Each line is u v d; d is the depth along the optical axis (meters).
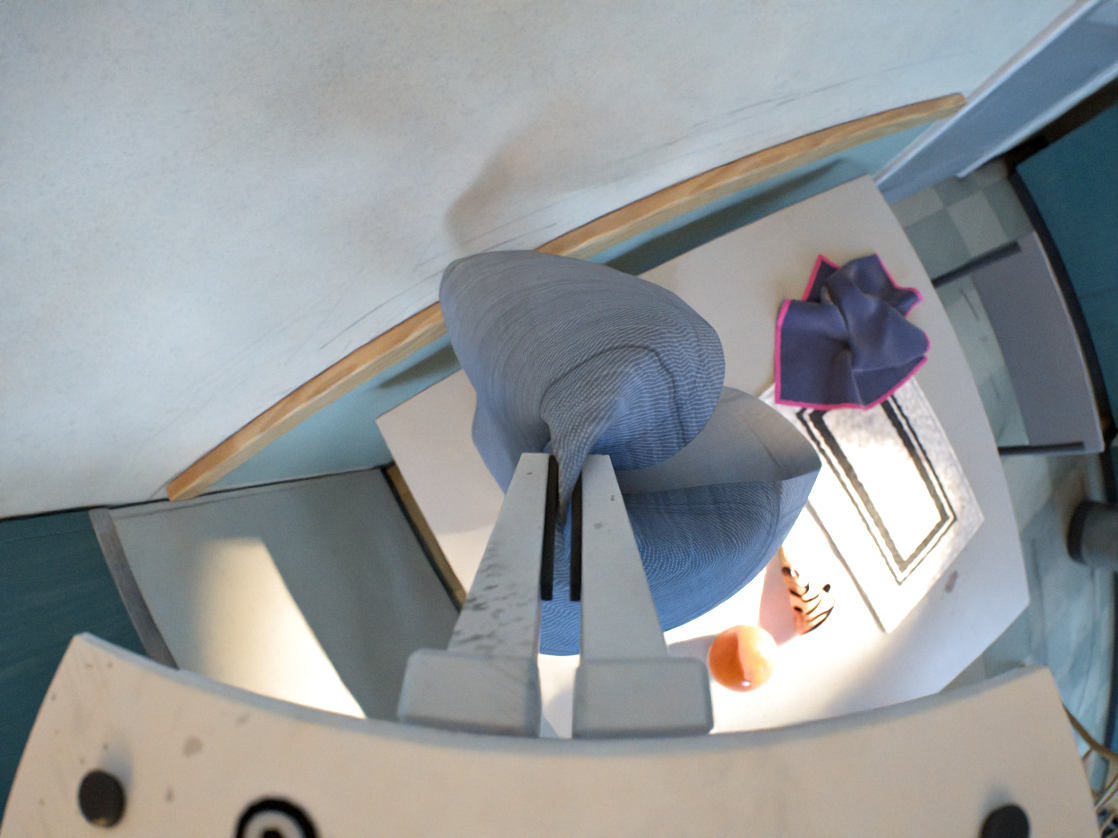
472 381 0.263
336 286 0.308
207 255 0.196
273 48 0.115
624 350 0.121
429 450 0.530
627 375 0.112
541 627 0.185
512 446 0.273
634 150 0.330
